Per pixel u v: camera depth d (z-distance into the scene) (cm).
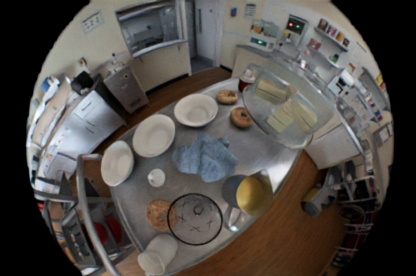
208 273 51.5
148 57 118.3
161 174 24.4
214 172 25.4
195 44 223.6
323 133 81.4
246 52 111.2
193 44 220.4
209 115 33.1
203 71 223.3
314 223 68.4
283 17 51.7
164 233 17.5
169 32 182.7
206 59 240.7
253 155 28.3
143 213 19.4
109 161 22.7
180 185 23.9
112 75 73.6
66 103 48.6
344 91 48.6
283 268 42.4
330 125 68.1
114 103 105.6
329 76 60.4
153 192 22.5
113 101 104.0
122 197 20.5
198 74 214.4
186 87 185.6
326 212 71.2
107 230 22.2
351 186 39.9
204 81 197.4
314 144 101.3
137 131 26.1
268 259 56.1
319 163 101.9
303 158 119.1
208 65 245.2
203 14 122.0
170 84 193.2
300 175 106.8
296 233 68.0
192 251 15.6
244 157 28.0
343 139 55.6
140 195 21.6
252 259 59.4
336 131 62.8
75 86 40.3
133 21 163.9
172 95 173.3
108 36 45.4
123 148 25.7
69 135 53.1
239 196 15.8
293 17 37.5
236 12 90.7
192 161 24.2
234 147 29.4
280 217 83.0
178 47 135.9
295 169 111.4
